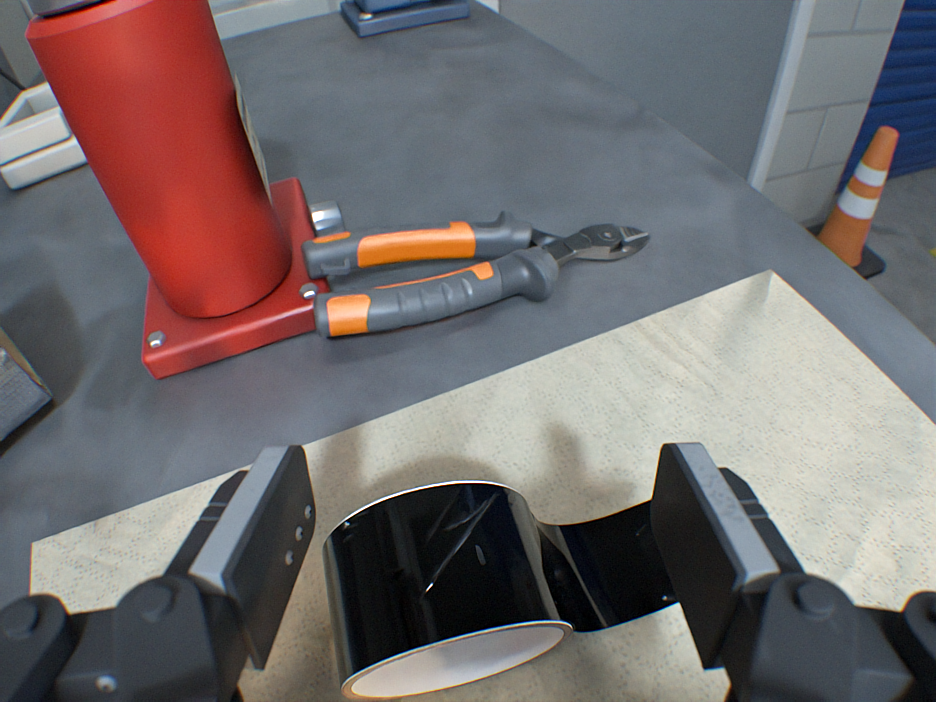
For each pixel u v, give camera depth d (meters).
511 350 0.262
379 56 0.544
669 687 0.161
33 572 0.196
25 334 0.297
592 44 1.056
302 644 0.178
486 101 0.448
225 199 0.225
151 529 0.209
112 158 0.192
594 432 0.228
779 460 0.212
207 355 0.262
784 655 0.056
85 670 0.060
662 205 0.333
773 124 1.364
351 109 0.457
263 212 0.249
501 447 0.226
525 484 0.214
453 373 0.255
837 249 1.549
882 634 0.062
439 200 0.350
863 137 1.721
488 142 0.398
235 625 0.075
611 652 0.170
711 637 0.077
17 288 0.329
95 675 0.059
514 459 0.222
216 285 0.247
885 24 1.242
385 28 0.592
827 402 0.228
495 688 0.166
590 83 0.464
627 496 0.207
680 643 0.170
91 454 0.236
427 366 0.259
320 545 0.202
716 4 1.069
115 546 0.204
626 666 0.167
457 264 0.306
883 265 1.561
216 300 0.253
